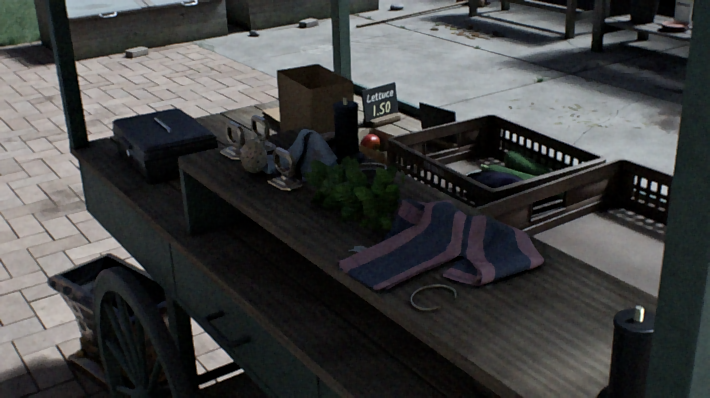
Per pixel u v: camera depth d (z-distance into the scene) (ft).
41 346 8.949
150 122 6.360
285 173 4.545
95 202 6.650
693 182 1.965
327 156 4.594
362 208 4.028
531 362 3.026
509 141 6.013
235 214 5.323
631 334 2.592
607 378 2.926
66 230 11.527
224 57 19.932
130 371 6.595
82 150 6.651
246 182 4.643
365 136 6.272
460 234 3.742
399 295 3.483
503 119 6.003
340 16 7.653
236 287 4.594
